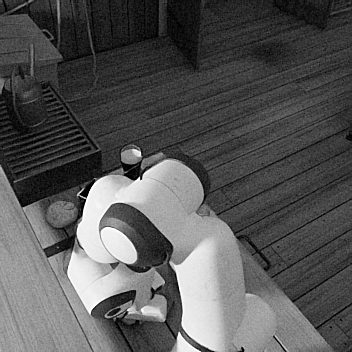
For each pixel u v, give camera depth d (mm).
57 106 2056
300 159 2597
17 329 735
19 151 1841
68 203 1461
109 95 2969
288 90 3093
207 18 3813
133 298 984
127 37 3385
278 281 2014
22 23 2586
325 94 3077
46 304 768
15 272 810
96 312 951
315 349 1190
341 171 2540
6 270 812
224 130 2757
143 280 981
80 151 1943
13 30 2503
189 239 655
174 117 2830
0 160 1396
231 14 3885
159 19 3441
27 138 1989
